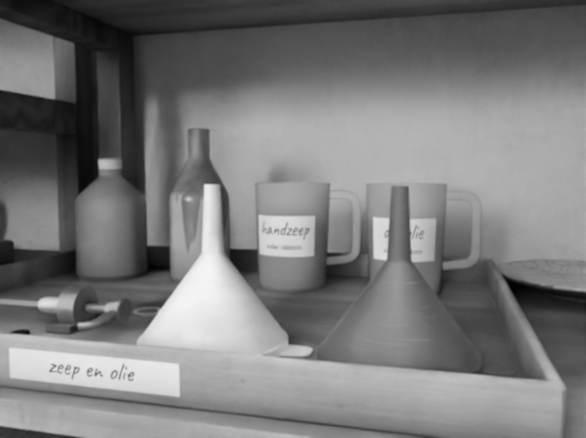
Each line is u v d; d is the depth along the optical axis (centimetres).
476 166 82.1
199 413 33.1
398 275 38.4
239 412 32.7
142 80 94.9
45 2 72.3
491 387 29.0
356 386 30.8
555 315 55.2
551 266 72.6
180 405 33.7
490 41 80.5
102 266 68.6
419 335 36.1
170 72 93.5
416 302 37.4
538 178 80.1
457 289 64.4
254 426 31.4
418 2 74.4
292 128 88.8
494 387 29.0
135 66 95.1
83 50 93.1
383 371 30.5
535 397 28.5
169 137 94.3
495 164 81.4
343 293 62.3
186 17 81.7
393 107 84.6
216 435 31.5
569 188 79.1
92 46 86.2
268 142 90.0
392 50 84.1
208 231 42.5
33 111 82.0
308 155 88.4
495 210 81.8
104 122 90.3
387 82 84.6
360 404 30.8
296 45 87.8
